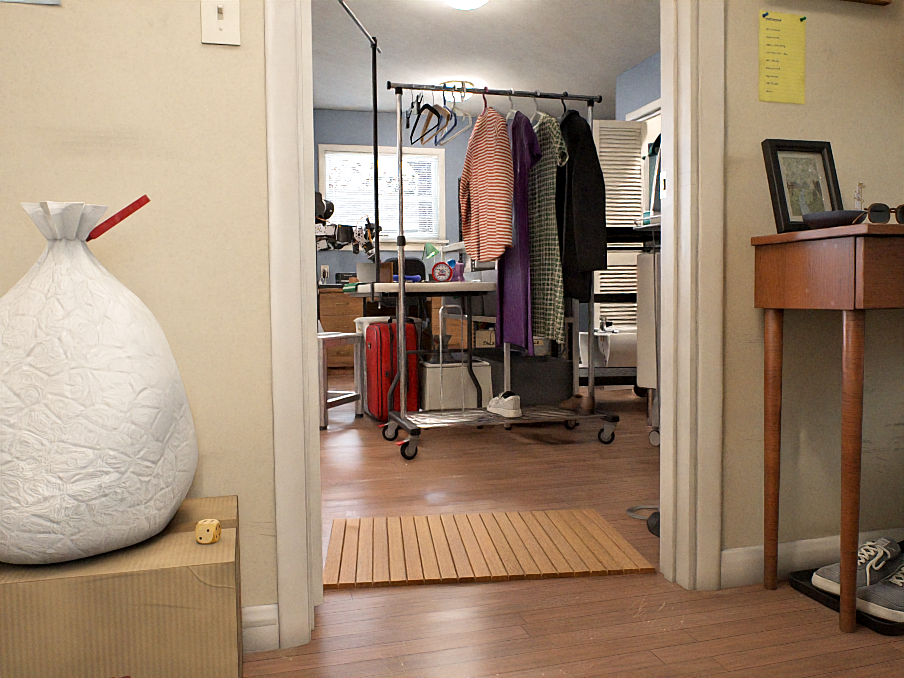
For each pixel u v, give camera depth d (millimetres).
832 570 1602
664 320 1729
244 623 1388
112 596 975
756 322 1675
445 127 3062
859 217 1385
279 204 1370
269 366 1393
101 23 1290
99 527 997
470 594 1656
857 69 1719
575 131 3218
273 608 1407
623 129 5591
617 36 5008
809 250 1485
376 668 1329
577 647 1399
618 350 5077
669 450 1702
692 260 1623
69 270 1051
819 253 1459
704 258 1620
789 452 1716
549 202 3216
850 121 1720
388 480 2697
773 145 1598
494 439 3441
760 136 1657
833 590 1576
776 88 1661
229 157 1357
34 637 952
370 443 3382
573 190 3108
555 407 3558
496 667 1327
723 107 1611
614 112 7117
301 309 1404
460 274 3938
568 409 3443
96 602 970
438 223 7213
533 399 3747
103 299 1048
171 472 1114
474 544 1950
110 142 1303
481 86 6182
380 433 3627
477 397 3713
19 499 950
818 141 1629
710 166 1611
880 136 1745
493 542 1966
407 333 3699
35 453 964
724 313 1652
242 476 1389
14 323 993
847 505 1424
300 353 1399
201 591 1005
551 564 1798
